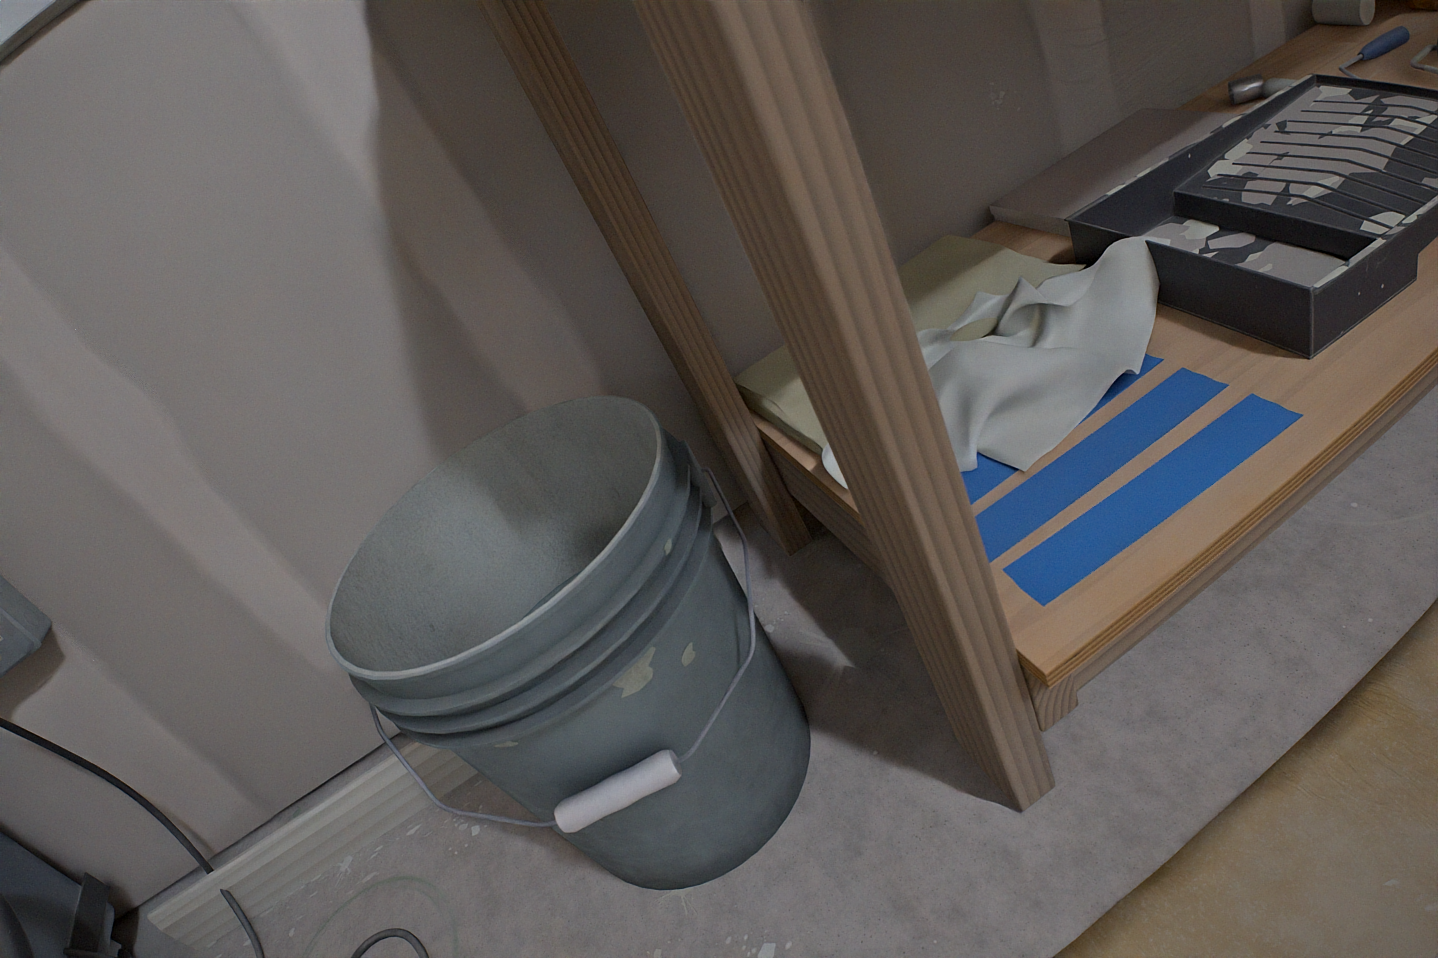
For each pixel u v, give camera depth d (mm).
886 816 679
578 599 493
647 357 937
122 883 944
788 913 648
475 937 751
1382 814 505
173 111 648
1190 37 1050
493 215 802
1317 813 528
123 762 879
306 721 960
